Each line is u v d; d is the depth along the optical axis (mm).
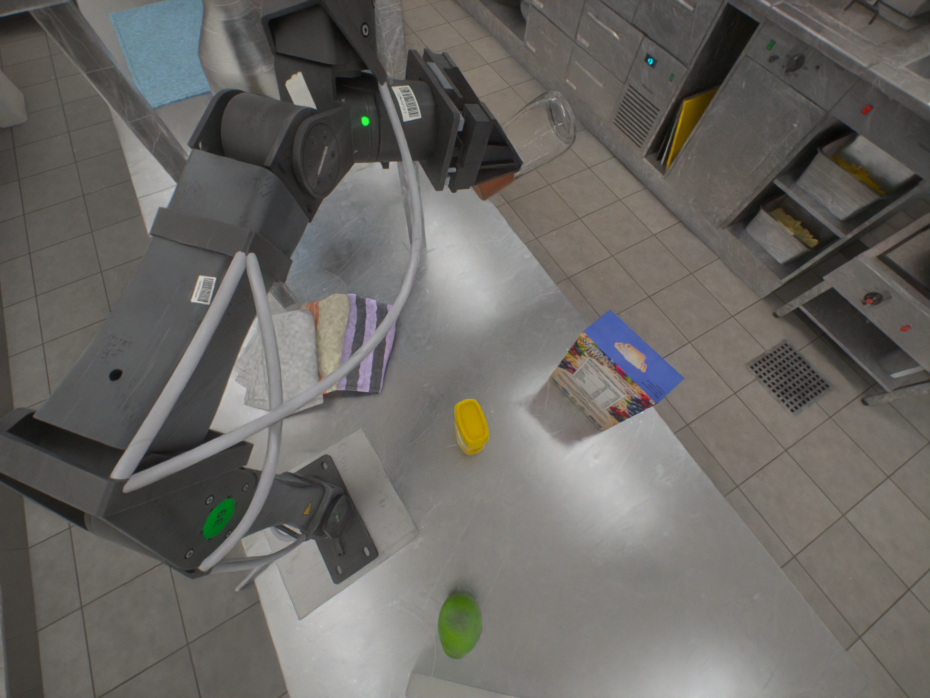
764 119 1461
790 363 1721
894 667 1272
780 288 1891
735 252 1868
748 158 1573
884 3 1245
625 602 563
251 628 1272
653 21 1655
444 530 596
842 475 1526
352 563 555
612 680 525
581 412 680
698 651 541
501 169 383
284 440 647
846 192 1412
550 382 702
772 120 1440
